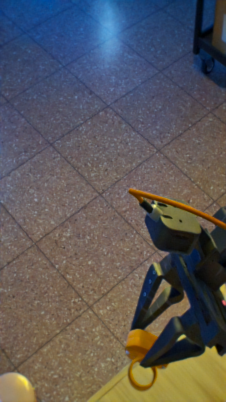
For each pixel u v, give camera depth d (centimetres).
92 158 266.8
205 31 287.7
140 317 78.7
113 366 211.4
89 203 252.6
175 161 266.1
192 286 74.1
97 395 98.9
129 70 300.3
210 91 292.2
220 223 65.8
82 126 277.9
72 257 237.3
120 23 322.4
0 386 69.5
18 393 69.0
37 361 212.1
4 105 285.8
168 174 261.8
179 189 257.1
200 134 275.6
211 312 68.9
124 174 261.7
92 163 265.1
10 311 223.4
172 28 320.4
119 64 302.9
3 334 218.0
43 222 246.9
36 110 283.9
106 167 263.9
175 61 304.7
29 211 250.0
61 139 273.2
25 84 294.3
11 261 236.0
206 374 101.0
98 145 271.2
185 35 317.0
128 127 277.7
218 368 101.6
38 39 314.4
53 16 326.0
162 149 270.1
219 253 71.1
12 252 238.4
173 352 74.7
